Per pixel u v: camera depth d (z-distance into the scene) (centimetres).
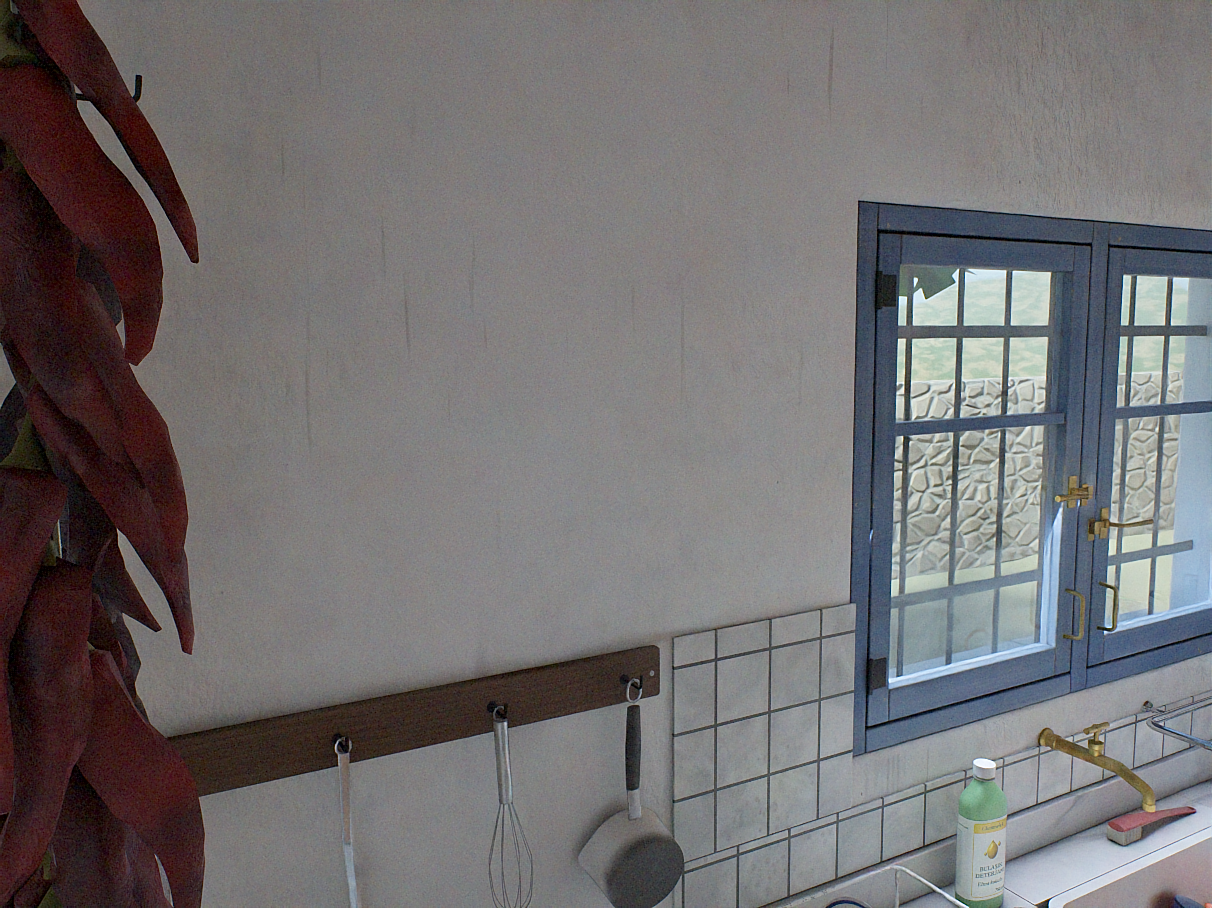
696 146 128.2
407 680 115.6
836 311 142.9
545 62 116.3
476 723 118.4
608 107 121.1
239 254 101.6
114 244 30.9
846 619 149.1
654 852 124.5
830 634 147.7
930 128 148.5
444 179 111.7
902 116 145.4
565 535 124.3
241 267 101.8
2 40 31.4
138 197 32.3
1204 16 180.1
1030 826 175.3
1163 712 189.8
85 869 33.3
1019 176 159.4
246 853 108.3
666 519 131.7
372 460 111.0
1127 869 170.1
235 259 101.5
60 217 30.5
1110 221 174.2
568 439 123.1
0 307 33.6
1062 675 180.8
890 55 143.1
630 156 123.4
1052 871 169.7
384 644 113.8
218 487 102.9
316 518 108.5
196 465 101.6
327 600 109.9
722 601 137.8
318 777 111.4
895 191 146.2
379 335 109.9
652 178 125.3
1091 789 183.7
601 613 128.1
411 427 112.9
